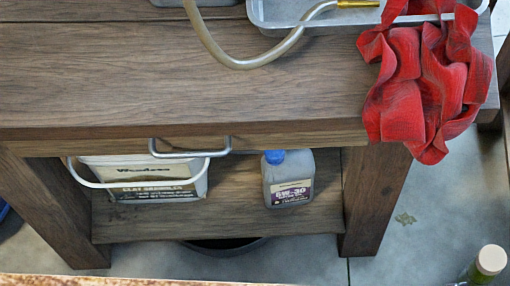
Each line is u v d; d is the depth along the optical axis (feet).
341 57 3.275
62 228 5.043
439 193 6.149
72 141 3.720
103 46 3.272
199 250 5.800
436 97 3.205
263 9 3.321
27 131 3.204
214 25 3.306
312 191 5.251
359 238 5.549
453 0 3.132
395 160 4.268
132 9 3.319
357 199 4.803
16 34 3.278
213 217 5.379
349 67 3.263
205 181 5.245
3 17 3.297
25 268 5.947
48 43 3.271
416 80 3.238
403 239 6.045
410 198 6.135
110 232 5.340
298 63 3.266
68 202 4.823
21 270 5.942
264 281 5.942
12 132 3.209
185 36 3.291
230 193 5.427
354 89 3.237
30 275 2.856
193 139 3.749
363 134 3.792
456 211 6.110
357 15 3.319
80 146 3.774
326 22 3.148
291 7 3.325
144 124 3.187
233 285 2.856
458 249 6.028
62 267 5.952
